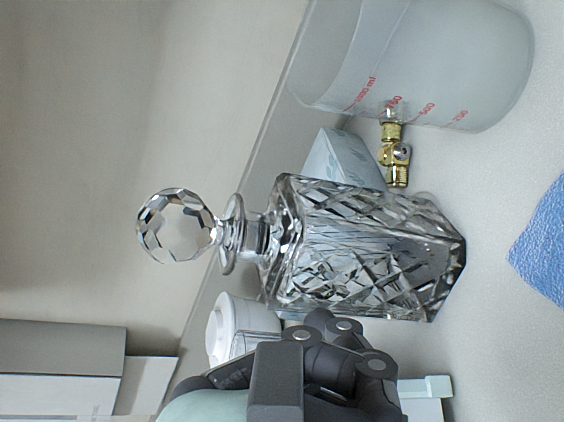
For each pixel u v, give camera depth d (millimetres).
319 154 574
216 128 637
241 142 658
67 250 746
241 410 151
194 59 569
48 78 559
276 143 644
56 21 518
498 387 350
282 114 615
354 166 529
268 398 127
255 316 703
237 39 560
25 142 610
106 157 643
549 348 317
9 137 602
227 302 705
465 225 405
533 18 370
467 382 378
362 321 533
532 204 346
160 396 1010
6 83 555
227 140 652
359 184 505
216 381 177
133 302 855
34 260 751
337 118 631
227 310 697
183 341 926
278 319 733
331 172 537
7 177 641
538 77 357
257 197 704
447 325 408
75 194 676
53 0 503
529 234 337
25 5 503
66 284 798
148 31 539
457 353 393
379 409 165
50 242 730
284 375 137
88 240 739
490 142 393
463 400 379
